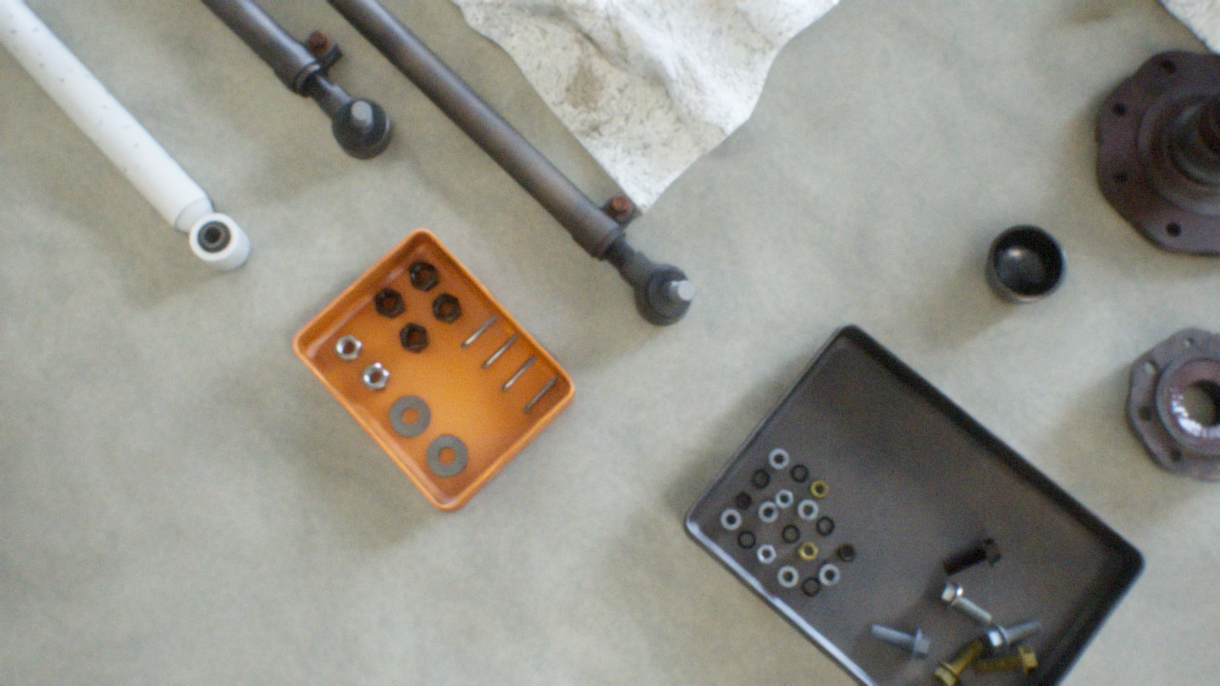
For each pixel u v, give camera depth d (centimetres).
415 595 87.2
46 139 95.6
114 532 88.6
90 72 96.8
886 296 91.6
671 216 93.4
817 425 89.1
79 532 88.6
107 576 87.9
